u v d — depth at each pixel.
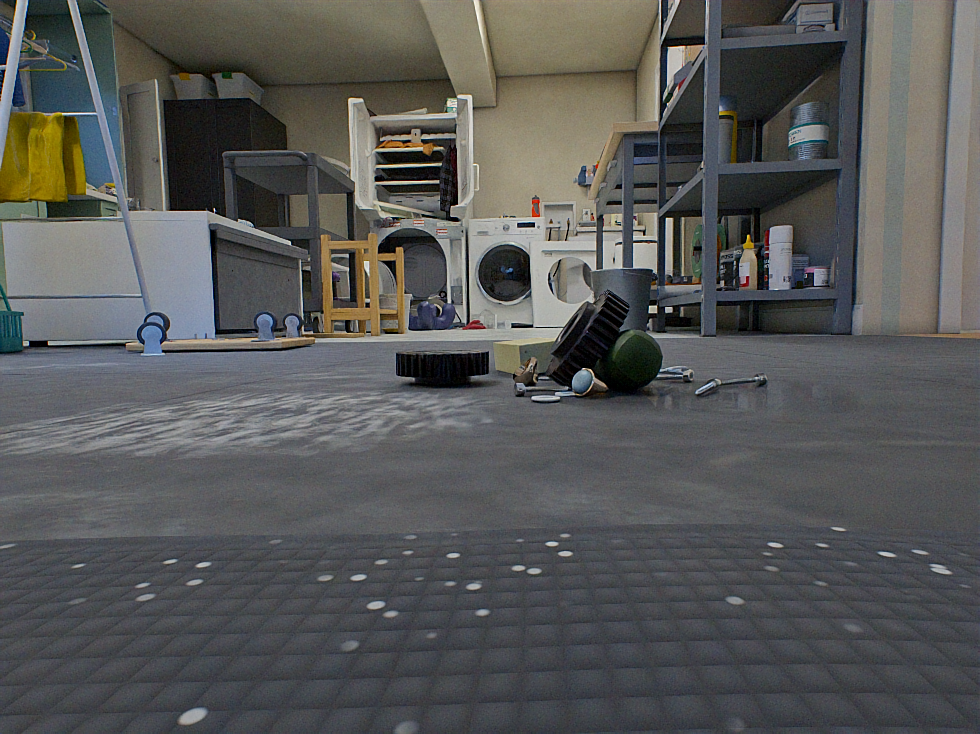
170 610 0.108
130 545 0.140
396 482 0.219
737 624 0.100
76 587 0.119
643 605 0.106
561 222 6.422
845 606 0.106
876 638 0.096
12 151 1.532
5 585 0.121
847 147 1.865
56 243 1.840
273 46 5.578
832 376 0.588
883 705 0.081
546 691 0.084
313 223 2.893
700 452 0.261
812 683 0.086
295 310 2.424
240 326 1.987
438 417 0.368
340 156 6.464
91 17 4.256
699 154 2.804
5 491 0.219
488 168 6.356
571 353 0.471
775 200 2.486
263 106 6.491
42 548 0.140
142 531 0.172
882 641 0.095
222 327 1.877
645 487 0.208
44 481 0.232
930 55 1.805
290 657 0.093
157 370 0.804
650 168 2.892
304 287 3.155
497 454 0.262
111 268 1.832
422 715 0.080
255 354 1.209
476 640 0.096
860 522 0.171
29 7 4.189
